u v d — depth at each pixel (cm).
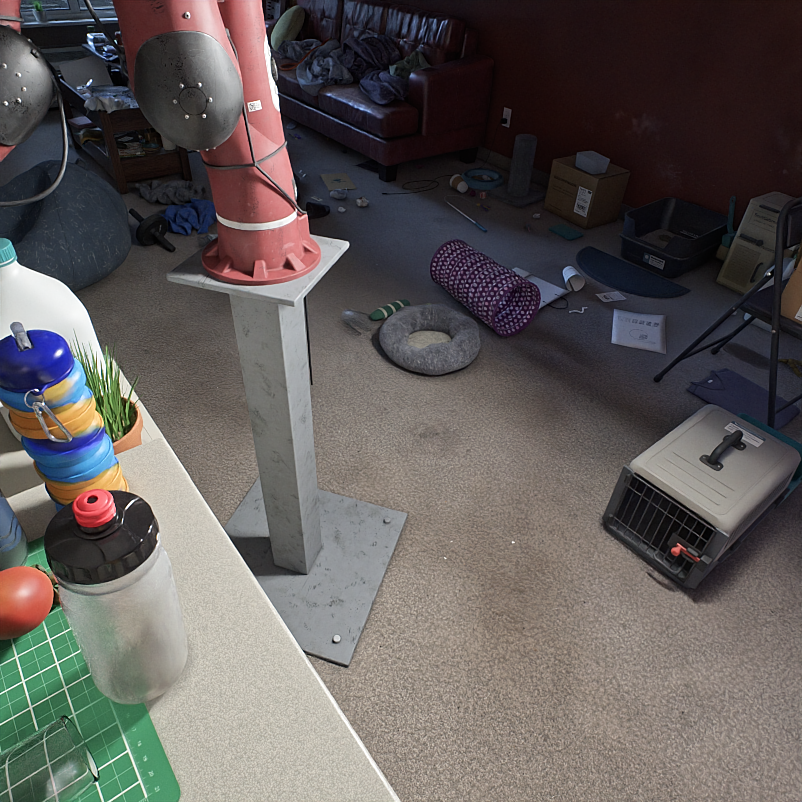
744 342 261.2
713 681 144.4
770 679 145.4
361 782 43.8
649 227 330.1
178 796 42.4
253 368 117.9
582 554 171.4
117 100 331.1
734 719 137.7
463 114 394.4
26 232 272.2
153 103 67.3
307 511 148.4
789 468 162.6
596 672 144.9
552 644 150.0
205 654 50.7
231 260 100.1
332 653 144.5
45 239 244.4
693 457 162.4
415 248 318.8
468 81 382.5
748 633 154.5
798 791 126.9
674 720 137.0
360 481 189.3
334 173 400.7
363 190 379.4
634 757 130.6
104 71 395.0
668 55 306.4
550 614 156.3
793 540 178.5
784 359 248.6
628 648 150.0
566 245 329.5
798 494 192.9
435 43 384.7
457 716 135.7
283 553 157.6
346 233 329.5
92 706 46.8
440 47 384.4
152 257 298.5
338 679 141.0
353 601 155.4
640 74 321.4
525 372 237.6
